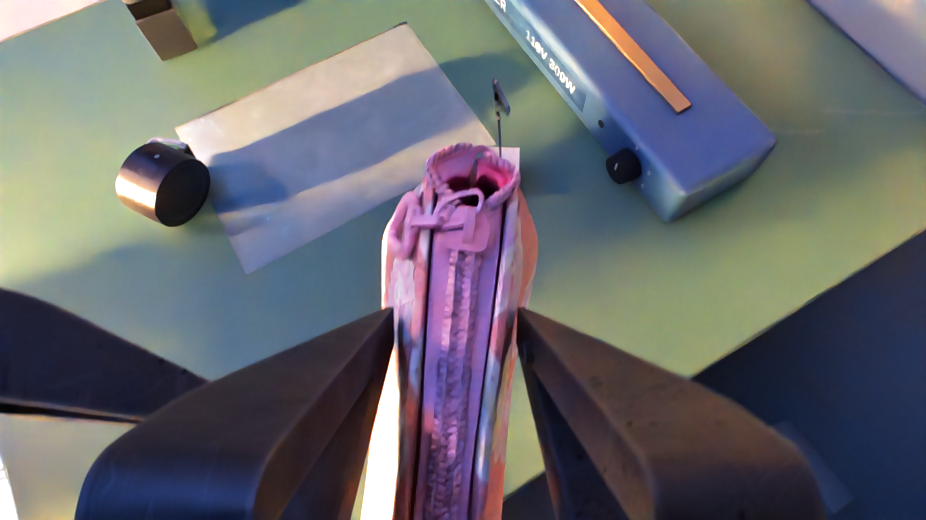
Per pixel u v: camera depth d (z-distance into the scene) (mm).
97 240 431
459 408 123
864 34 488
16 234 434
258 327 402
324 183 445
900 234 418
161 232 432
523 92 473
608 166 415
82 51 499
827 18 510
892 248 415
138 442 73
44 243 431
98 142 463
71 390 115
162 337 401
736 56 482
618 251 418
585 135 456
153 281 417
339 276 415
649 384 94
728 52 483
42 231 434
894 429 687
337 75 484
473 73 482
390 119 466
